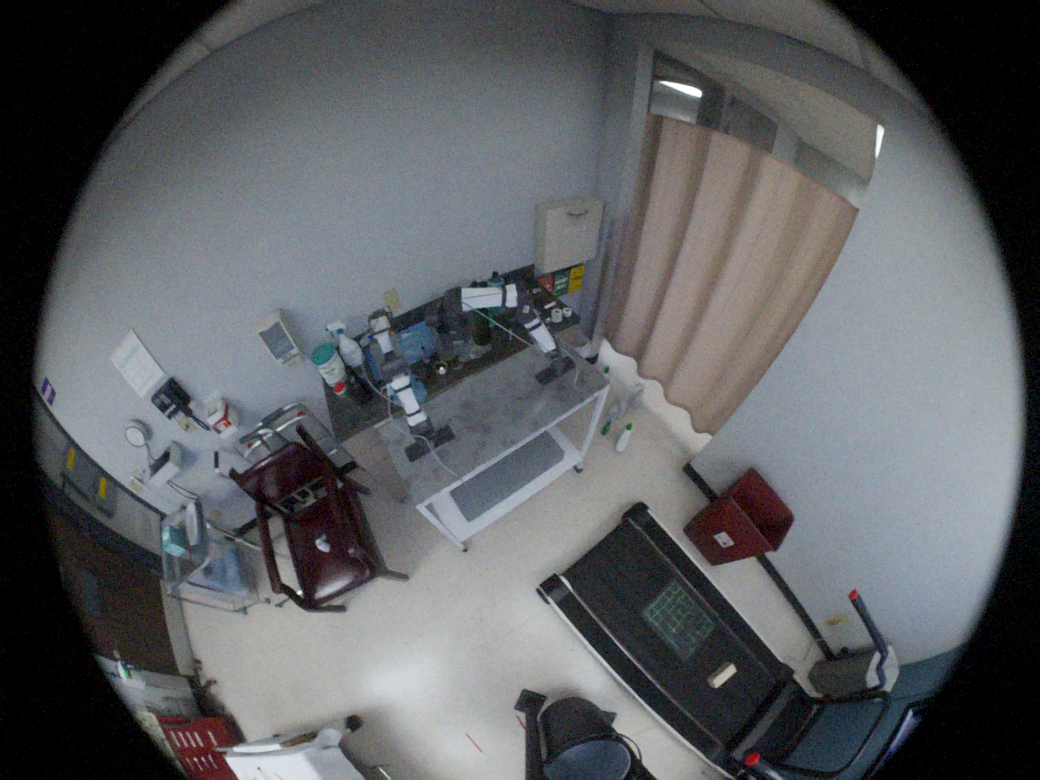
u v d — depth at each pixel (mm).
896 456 622
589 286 2074
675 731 923
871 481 769
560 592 1464
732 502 1267
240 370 1030
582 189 1500
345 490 1536
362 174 862
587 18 620
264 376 1149
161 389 691
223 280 741
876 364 650
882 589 660
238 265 757
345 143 724
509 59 738
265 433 1338
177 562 723
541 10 545
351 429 1190
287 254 888
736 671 1088
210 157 382
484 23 546
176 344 695
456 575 1661
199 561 778
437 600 1565
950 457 320
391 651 1348
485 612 1539
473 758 967
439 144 941
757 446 1401
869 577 767
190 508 888
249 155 503
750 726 786
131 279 356
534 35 661
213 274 690
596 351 2519
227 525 1462
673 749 929
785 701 782
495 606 1563
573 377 1329
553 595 1455
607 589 1474
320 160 714
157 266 450
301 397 1380
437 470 1076
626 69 845
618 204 1473
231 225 633
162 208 336
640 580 1493
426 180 1039
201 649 909
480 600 1580
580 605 1424
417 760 910
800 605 1301
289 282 972
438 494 1036
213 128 306
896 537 615
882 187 317
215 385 960
